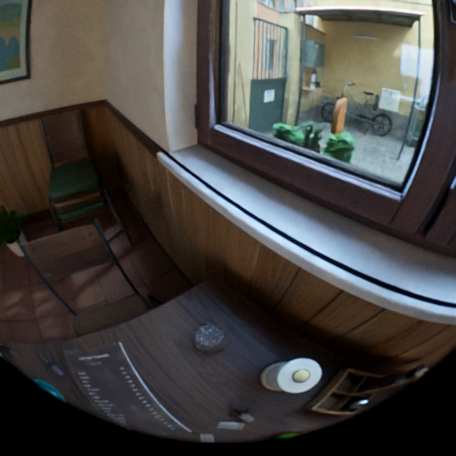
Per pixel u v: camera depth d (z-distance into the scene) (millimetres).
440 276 112
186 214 646
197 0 557
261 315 326
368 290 166
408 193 217
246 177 508
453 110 150
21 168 1026
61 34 1089
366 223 297
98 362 122
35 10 863
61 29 1076
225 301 373
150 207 1046
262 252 382
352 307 210
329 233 303
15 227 746
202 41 540
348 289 191
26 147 1053
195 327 292
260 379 142
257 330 283
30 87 1010
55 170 1047
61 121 1171
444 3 120
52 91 1156
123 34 839
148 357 186
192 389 116
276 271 357
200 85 586
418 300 101
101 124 1524
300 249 277
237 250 457
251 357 209
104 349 166
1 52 745
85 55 1284
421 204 196
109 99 1359
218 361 200
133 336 234
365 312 186
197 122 628
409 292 125
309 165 373
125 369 131
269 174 479
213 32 516
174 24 531
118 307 458
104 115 1527
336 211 351
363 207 285
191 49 596
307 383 77
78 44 1216
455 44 127
